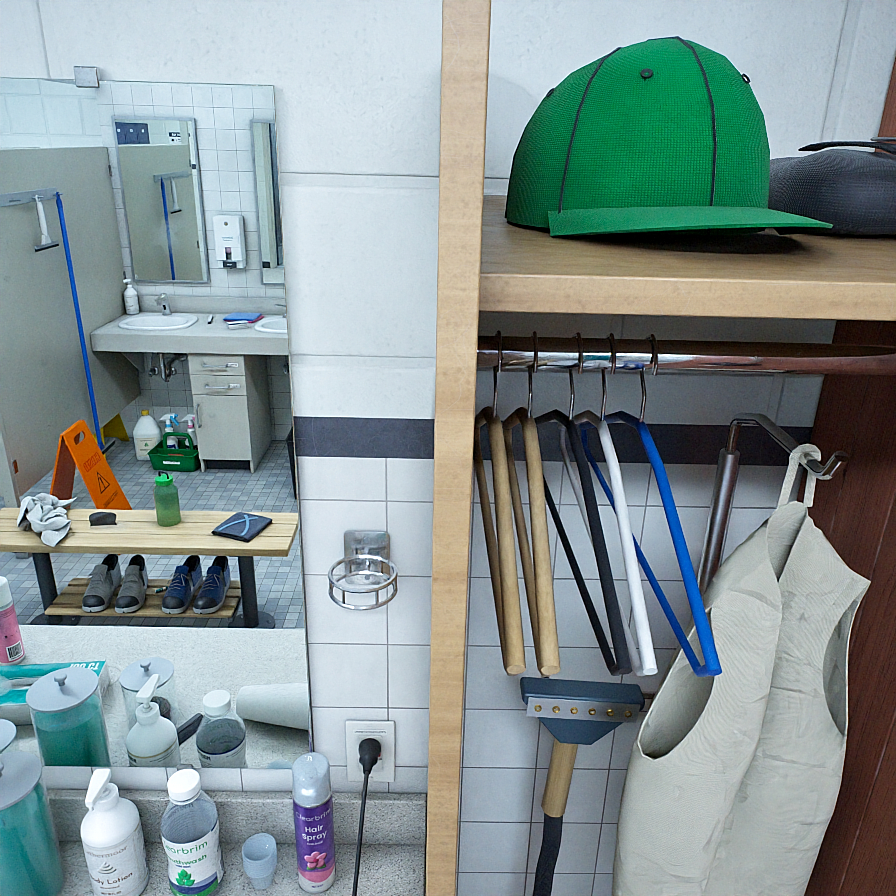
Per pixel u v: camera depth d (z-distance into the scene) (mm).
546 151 486
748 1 758
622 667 452
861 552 815
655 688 1083
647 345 585
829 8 761
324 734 1109
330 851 1078
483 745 1120
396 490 959
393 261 851
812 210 505
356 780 1138
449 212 304
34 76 777
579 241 460
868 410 807
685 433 933
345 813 1143
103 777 1012
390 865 1136
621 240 470
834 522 871
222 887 1096
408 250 847
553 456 943
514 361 585
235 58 772
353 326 879
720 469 843
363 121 796
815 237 514
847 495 845
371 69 777
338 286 861
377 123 797
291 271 854
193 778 1025
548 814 1013
